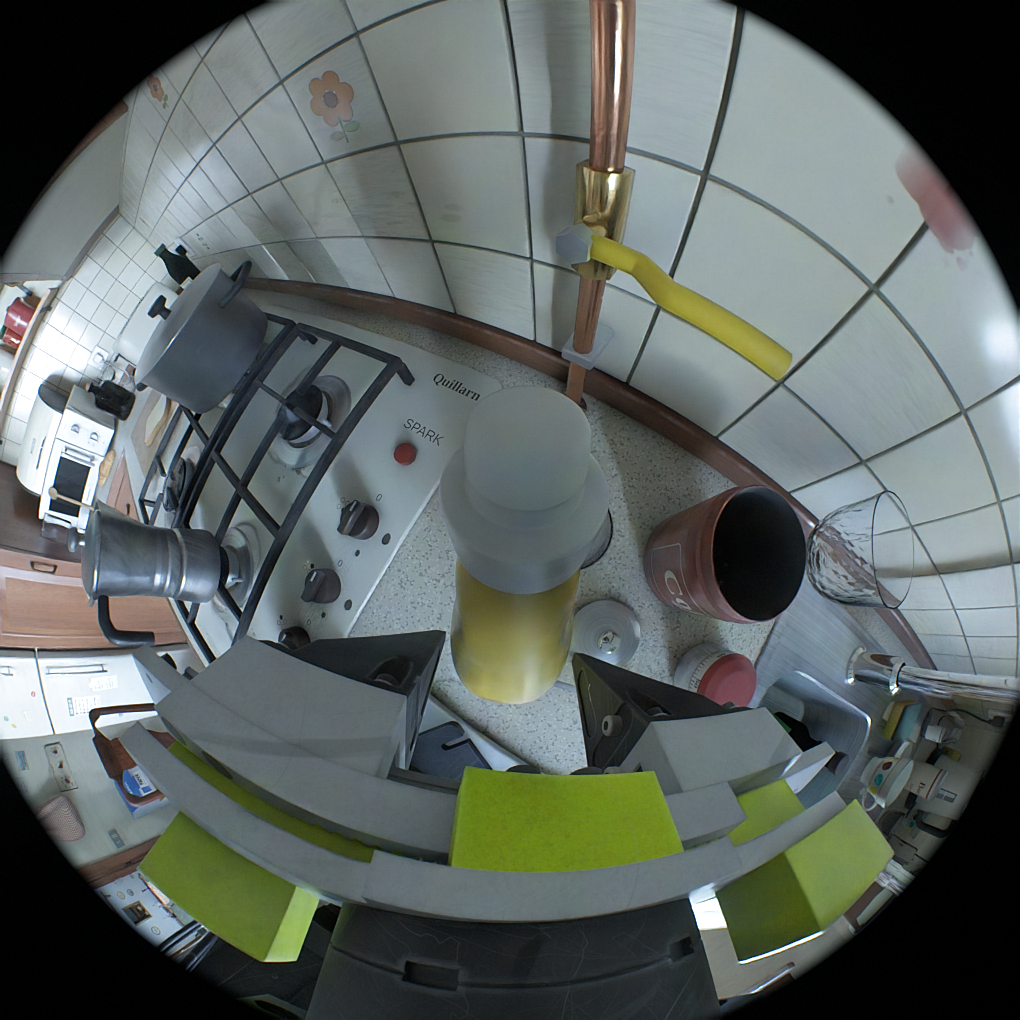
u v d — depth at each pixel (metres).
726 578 0.236
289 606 0.285
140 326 0.379
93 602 0.100
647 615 0.250
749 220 0.071
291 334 0.318
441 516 0.291
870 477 0.121
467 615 0.076
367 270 0.281
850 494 0.149
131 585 0.145
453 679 0.259
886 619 0.176
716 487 0.263
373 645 0.081
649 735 0.052
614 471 0.280
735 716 0.052
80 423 0.345
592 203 0.087
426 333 0.342
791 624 0.219
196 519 0.334
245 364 0.306
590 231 0.093
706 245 0.100
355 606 0.277
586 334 0.182
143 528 0.171
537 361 0.292
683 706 0.064
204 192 0.150
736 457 0.233
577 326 0.180
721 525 0.239
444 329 0.324
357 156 0.119
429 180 0.136
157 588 0.178
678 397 0.227
